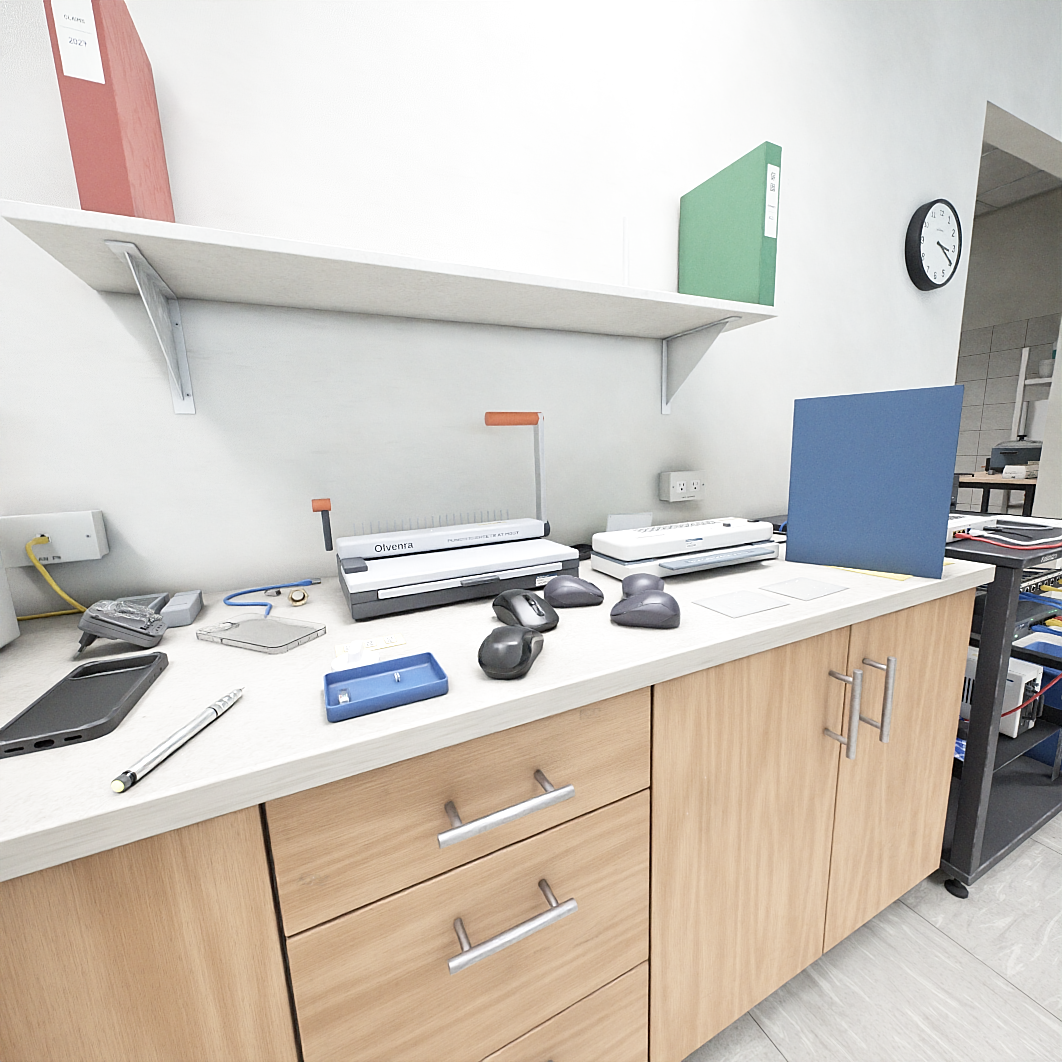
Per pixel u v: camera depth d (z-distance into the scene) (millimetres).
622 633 595
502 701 444
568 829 529
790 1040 779
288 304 816
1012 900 999
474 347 983
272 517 867
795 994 843
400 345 920
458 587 721
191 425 796
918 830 908
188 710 447
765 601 692
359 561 733
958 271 1697
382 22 832
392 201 879
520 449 1061
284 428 855
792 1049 767
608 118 1039
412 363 935
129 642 622
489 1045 524
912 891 1026
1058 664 1227
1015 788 1212
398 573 691
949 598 832
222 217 774
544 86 969
